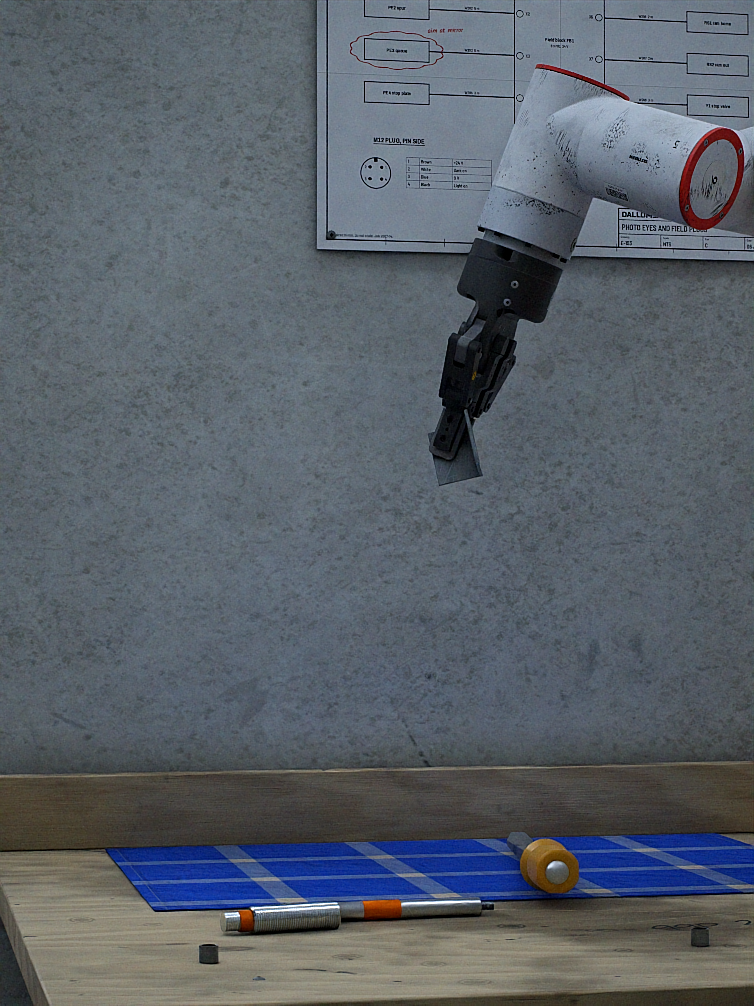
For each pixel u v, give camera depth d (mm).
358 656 2004
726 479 2074
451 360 1877
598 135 1845
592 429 2050
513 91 2038
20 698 1945
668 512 2062
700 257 2070
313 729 1994
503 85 2037
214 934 1498
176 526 1974
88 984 1323
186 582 1975
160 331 1975
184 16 1985
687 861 1844
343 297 2008
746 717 2073
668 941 1470
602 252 2052
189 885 1710
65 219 1961
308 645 1995
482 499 2029
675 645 2061
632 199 1841
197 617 1976
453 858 1863
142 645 1966
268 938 1482
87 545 1959
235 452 1986
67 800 1927
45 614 1951
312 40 2007
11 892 1685
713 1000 1321
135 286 1972
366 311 2011
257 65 1997
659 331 2064
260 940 1474
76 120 1965
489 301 1887
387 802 1981
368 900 1558
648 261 2064
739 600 2074
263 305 1993
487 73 2034
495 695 2027
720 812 2041
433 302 2024
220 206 1988
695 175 1804
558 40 2048
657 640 2058
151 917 1568
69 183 1962
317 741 1995
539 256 1892
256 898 1645
